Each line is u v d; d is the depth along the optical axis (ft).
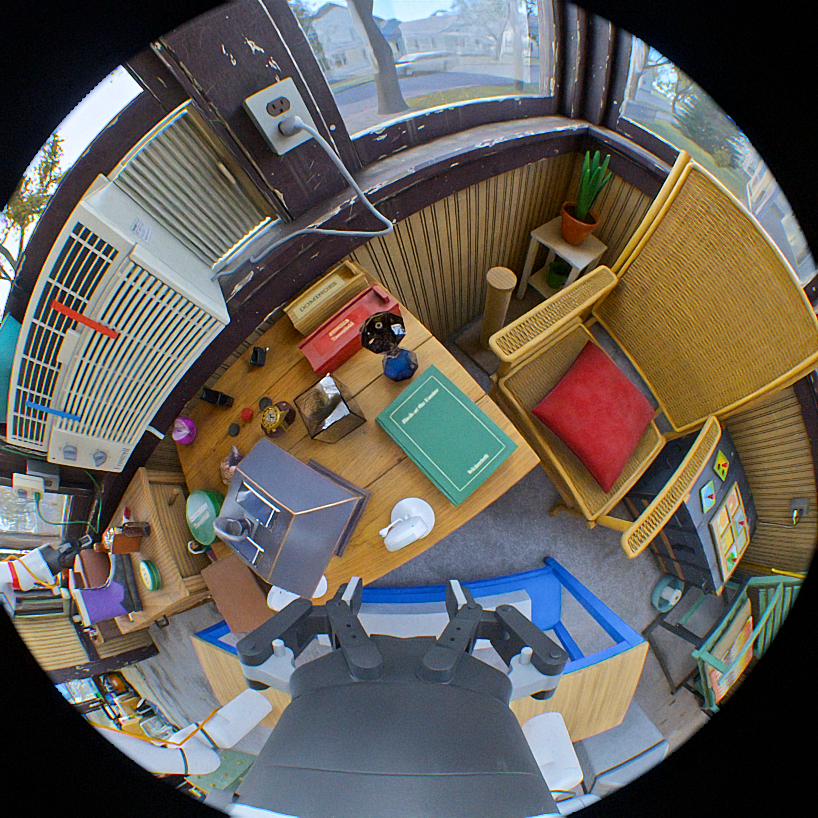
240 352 1.863
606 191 1.786
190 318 0.968
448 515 1.296
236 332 1.625
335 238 1.523
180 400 1.670
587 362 2.048
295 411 1.559
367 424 1.503
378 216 1.071
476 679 0.192
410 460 1.406
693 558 1.479
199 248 1.139
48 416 0.550
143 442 1.615
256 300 1.538
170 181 0.681
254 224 1.283
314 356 1.540
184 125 0.461
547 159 1.706
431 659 0.218
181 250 0.970
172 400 1.606
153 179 0.591
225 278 1.304
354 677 0.199
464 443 1.269
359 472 1.451
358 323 1.524
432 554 3.427
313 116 0.748
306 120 0.682
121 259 0.544
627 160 1.171
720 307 0.864
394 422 1.369
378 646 0.271
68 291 0.397
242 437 1.687
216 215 1.061
